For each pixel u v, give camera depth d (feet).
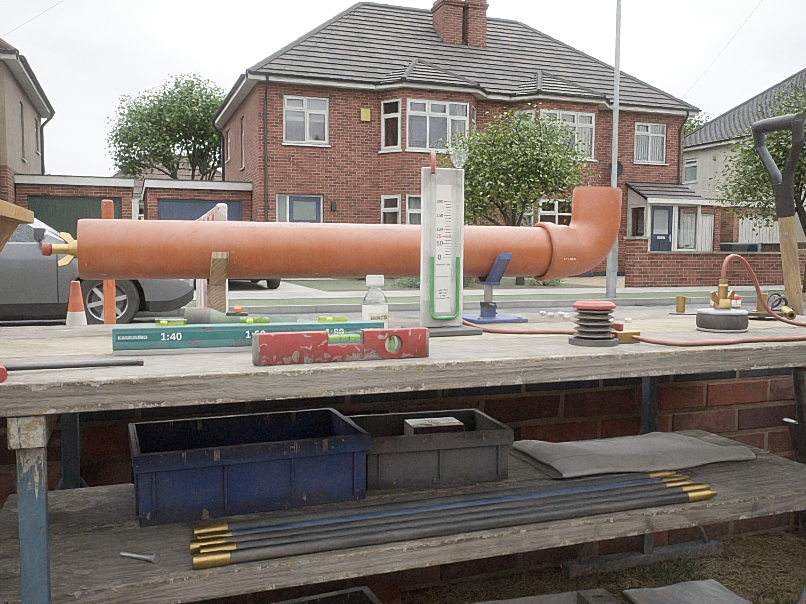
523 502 4.202
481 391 5.926
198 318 4.080
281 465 4.201
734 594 5.679
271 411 5.372
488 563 6.057
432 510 4.042
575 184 53.134
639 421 6.471
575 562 6.154
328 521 3.886
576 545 6.341
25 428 2.805
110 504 4.291
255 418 4.858
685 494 4.358
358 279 62.838
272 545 3.550
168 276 4.519
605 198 5.428
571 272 5.425
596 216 5.440
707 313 4.659
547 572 6.167
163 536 3.821
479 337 4.307
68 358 3.398
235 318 4.143
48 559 2.981
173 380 2.959
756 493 4.557
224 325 3.618
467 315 5.439
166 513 3.983
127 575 3.364
